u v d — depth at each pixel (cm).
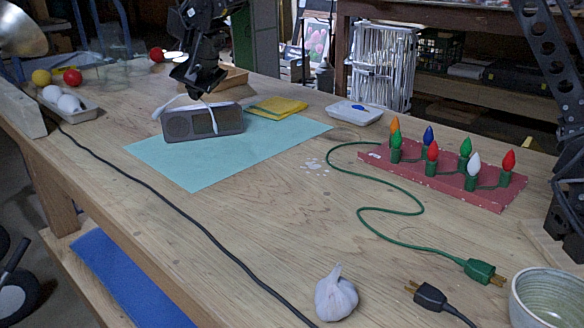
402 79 325.7
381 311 51.7
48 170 104.0
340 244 63.3
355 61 333.6
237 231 66.7
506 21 248.5
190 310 62.6
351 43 432.4
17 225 213.1
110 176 83.6
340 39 341.5
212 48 82.7
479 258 59.9
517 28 245.6
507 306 51.9
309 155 90.0
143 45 596.9
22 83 143.3
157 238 65.5
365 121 101.4
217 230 67.0
